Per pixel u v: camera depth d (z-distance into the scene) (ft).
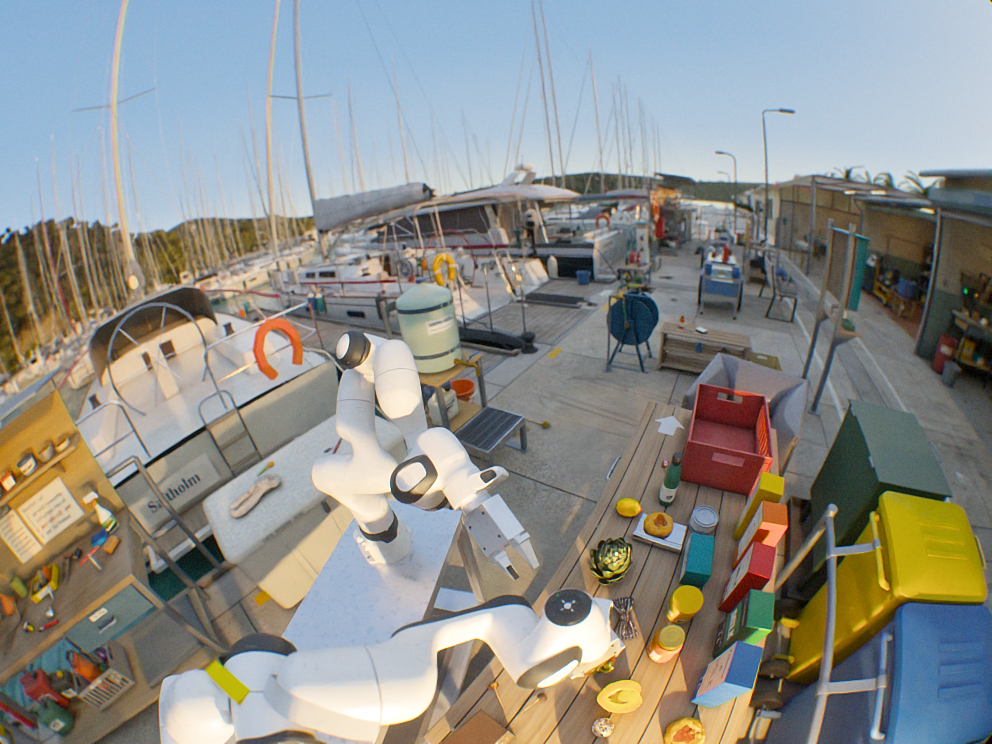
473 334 16.270
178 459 6.811
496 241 30.330
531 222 21.729
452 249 32.287
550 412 9.772
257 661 0.867
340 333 18.688
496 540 1.978
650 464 3.796
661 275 22.963
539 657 1.250
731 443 3.779
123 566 2.326
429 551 3.236
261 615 4.506
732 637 1.534
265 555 4.236
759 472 2.846
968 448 3.525
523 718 1.611
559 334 14.806
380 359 2.656
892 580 1.340
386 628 2.448
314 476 2.685
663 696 1.552
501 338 15.370
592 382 10.956
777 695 2.073
